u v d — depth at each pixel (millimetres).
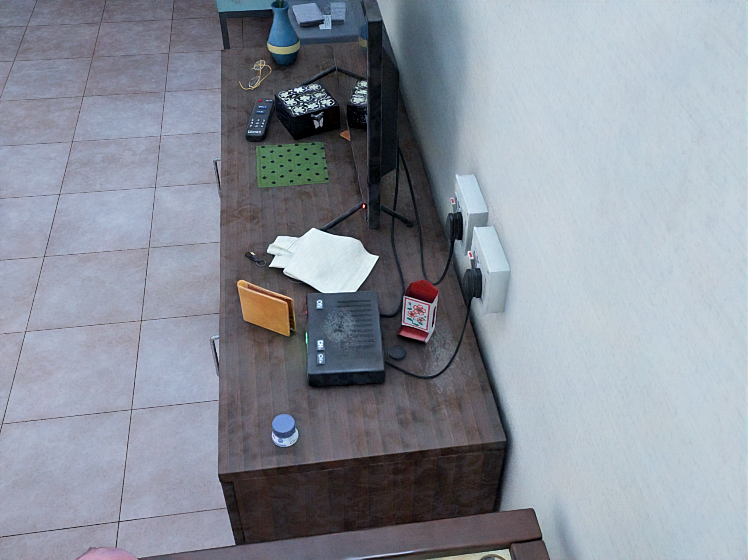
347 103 1725
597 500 910
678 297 672
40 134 2829
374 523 1372
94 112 2937
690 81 622
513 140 1107
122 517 1752
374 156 1405
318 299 1417
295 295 1480
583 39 827
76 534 1723
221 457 1224
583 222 871
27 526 1737
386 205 1677
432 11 1584
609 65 768
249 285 1380
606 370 845
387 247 1580
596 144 816
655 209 699
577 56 847
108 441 1894
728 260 590
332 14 1917
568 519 1021
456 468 1285
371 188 1454
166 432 1913
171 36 3370
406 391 1318
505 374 1269
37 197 2569
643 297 739
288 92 1883
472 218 1286
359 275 1508
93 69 3163
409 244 1587
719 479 634
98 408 1964
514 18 1054
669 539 734
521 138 1069
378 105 1334
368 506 1330
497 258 1200
